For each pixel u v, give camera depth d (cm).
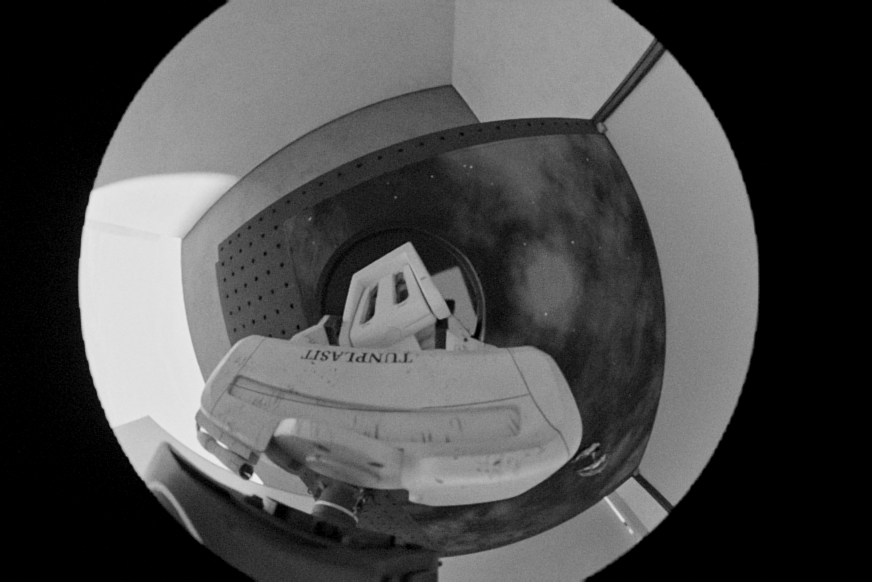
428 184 41.6
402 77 118.3
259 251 44.4
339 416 7.3
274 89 81.9
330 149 142.2
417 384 8.8
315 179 43.7
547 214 39.6
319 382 8.7
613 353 37.1
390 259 24.3
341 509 31.8
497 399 7.6
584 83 35.7
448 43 87.1
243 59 40.5
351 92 119.2
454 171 41.3
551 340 38.8
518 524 35.8
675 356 29.1
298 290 43.0
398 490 39.9
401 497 39.7
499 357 9.9
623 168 37.8
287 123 121.3
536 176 40.0
